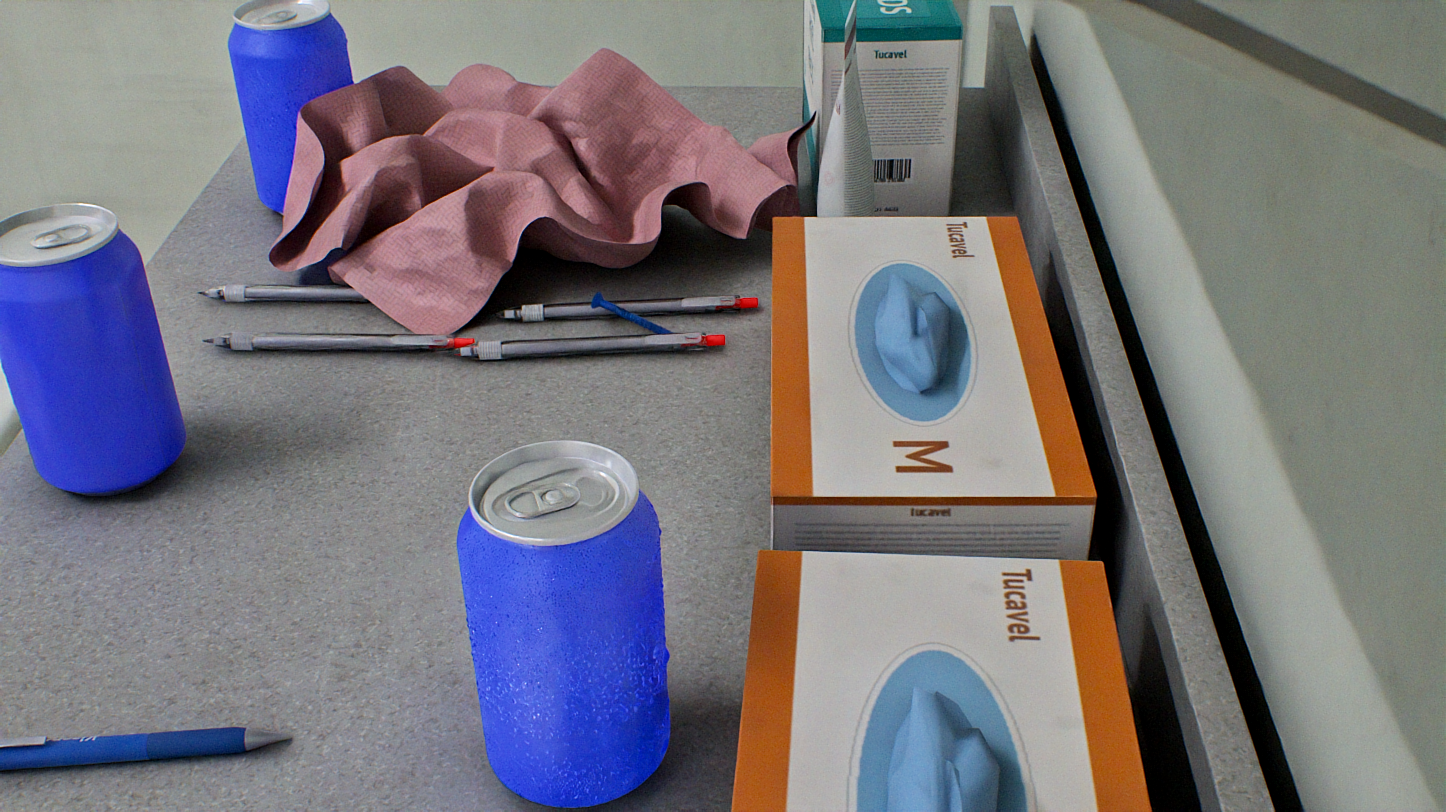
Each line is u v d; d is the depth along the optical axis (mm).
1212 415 603
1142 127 732
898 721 494
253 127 905
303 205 867
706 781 560
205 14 1545
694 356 806
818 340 692
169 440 707
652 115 937
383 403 770
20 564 666
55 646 623
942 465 611
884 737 489
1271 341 528
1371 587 434
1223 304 589
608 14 1534
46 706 594
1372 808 431
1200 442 621
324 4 907
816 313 712
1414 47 407
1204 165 619
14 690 602
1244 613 557
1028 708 499
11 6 1546
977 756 463
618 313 824
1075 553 610
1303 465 493
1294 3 507
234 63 890
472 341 805
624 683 515
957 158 1010
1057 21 982
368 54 1564
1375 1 435
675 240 915
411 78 957
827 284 735
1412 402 406
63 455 683
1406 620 409
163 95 1594
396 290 839
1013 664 516
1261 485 538
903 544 608
